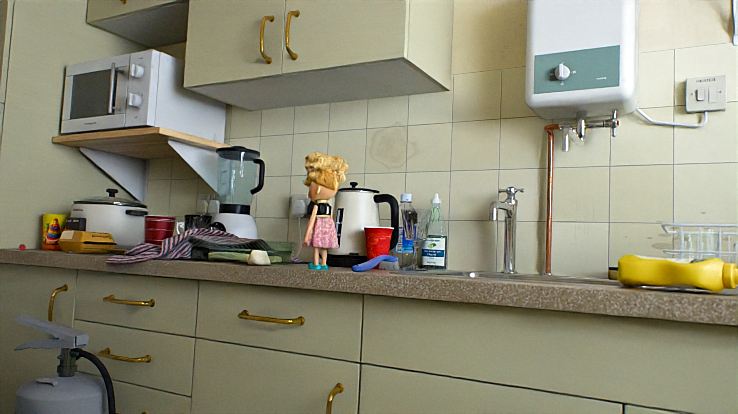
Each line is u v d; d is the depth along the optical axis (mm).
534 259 1603
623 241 1497
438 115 1782
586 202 1550
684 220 1434
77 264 1597
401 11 1502
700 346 902
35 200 2044
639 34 1527
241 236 1869
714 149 1416
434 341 1115
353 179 1910
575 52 1409
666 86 1480
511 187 1572
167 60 1943
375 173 1872
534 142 1631
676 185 1449
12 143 1974
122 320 1548
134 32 2281
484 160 1698
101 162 2226
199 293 1422
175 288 1463
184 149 1981
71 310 1655
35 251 1751
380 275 1139
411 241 1668
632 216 1492
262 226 2079
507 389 1040
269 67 1702
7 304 1810
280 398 1278
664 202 1459
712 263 927
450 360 1096
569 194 1573
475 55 1746
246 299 1348
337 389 1192
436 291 1079
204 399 1384
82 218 1901
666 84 1480
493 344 1059
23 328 1759
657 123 1469
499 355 1052
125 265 1502
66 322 1662
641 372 938
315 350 1244
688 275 929
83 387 1341
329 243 1273
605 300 937
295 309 1279
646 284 987
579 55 1404
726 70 1418
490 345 1061
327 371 1225
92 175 2239
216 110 2145
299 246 1993
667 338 924
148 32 2274
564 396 992
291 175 2036
